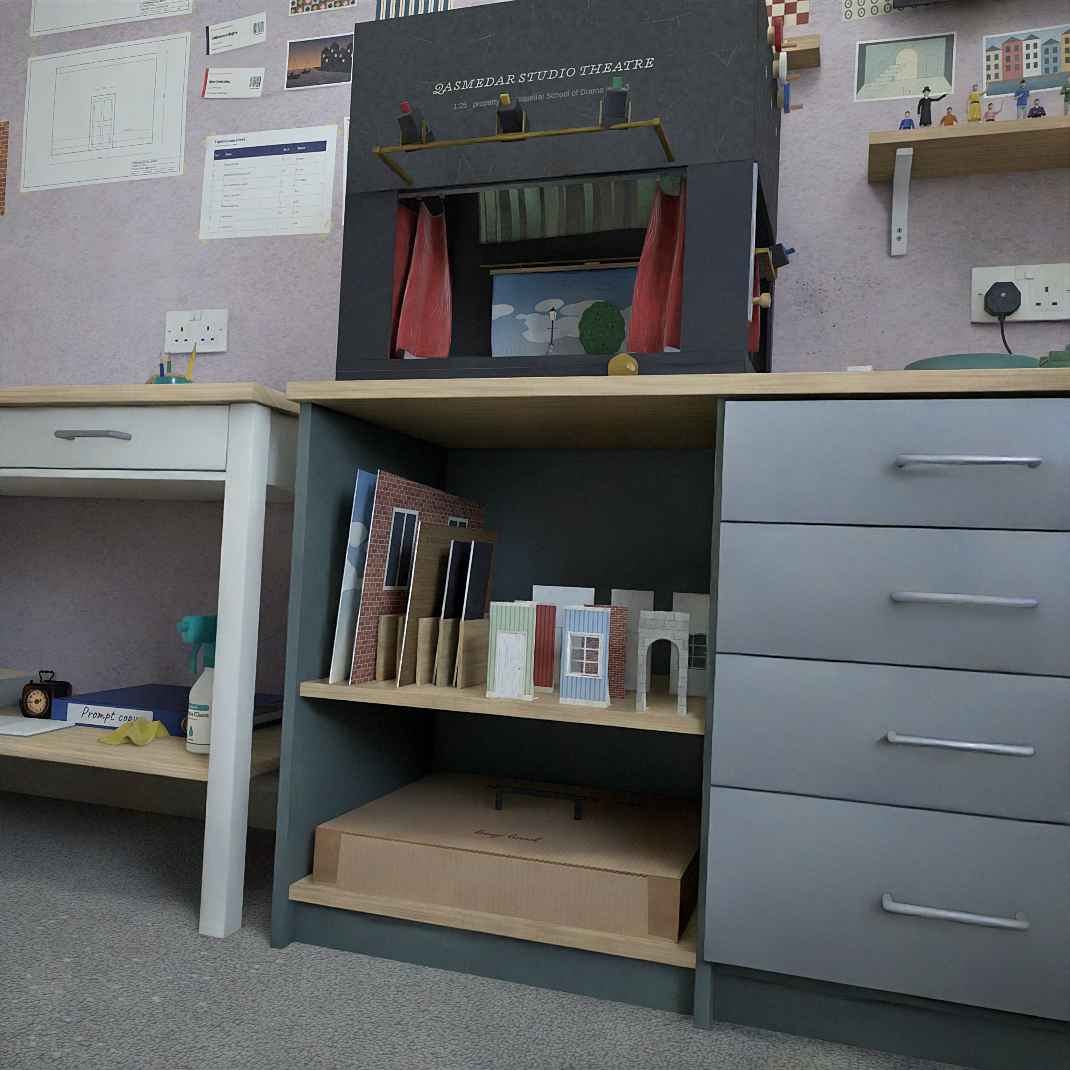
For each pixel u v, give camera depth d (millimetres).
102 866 1556
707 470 1577
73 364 2028
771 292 1513
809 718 1056
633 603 1360
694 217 1203
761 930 1060
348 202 1355
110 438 1386
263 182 1905
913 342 1520
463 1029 1065
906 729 1025
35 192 2083
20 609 2038
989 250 1493
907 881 1017
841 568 1054
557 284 1568
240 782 1309
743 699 1078
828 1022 1077
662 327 1266
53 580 2015
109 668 1960
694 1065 1010
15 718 1582
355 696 1255
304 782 1298
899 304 1530
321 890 1256
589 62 1256
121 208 2010
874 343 1538
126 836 1725
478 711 1202
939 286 1513
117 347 1995
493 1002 1135
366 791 1468
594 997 1159
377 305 1332
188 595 1911
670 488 1594
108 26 2045
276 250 1889
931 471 1031
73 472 1407
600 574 1623
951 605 1018
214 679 1310
